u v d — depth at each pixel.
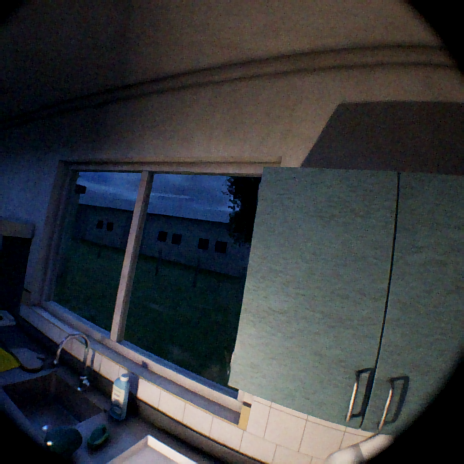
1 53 1.373
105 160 1.768
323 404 0.597
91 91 1.795
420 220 0.576
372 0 0.762
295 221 0.718
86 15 1.065
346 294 0.626
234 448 0.984
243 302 0.745
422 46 0.879
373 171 0.646
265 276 0.729
